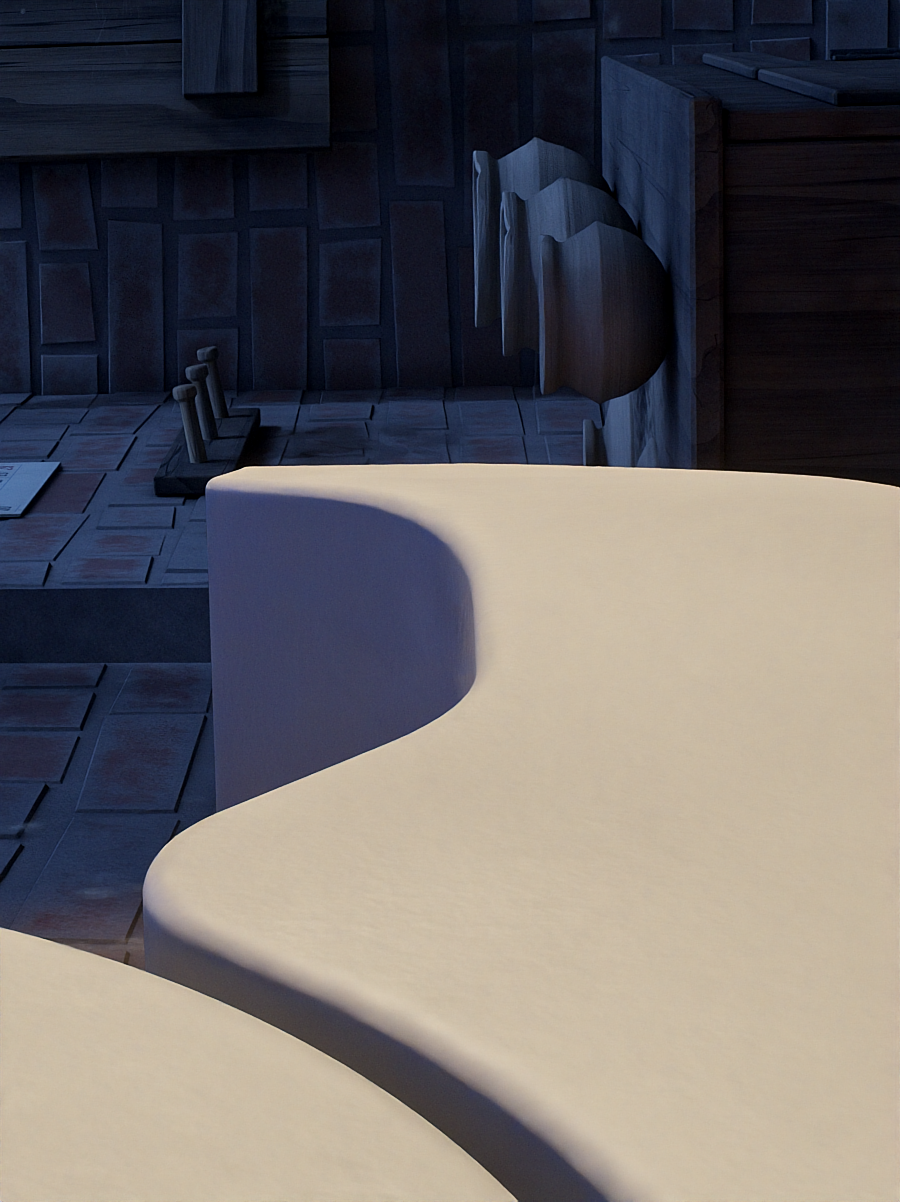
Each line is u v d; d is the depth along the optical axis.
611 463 2.276
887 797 0.055
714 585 0.071
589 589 0.071
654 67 2.525
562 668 0.064
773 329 1.725
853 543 0.075
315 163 3.492
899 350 1.715
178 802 1.766
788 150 1.708
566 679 0.063
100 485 2.916
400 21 3.449
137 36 3.357
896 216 1.704
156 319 3.550
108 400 3.518
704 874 0.052
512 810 0.055
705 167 1.702
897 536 0.076
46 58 3.370
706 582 0.071
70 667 2.126
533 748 0.059
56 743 1.914
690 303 1.718
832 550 0.074
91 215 3.543
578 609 0.069
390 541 0.088
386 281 3.501
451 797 0.056
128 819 1.732
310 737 0.097
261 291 3.524
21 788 1.803
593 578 0.072
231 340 3.539
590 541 0.077
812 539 0.076
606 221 2.098
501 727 0.060
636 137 2.159
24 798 1.781
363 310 3.509
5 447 3.170
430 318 3.497
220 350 3.543
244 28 3.320
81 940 1.514
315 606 0.096
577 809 0.055
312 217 3.503
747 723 0.060
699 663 0.064
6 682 2.088
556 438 3.083
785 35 3.384
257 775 0.103
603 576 0.072
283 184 3.501
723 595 0.070
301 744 0.098
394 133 3.471
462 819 0.055
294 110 3.309
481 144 3.457
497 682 0.063
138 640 2.416
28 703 2.021
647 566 0.073
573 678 0.063
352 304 3.510
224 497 0.104
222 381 3.548
